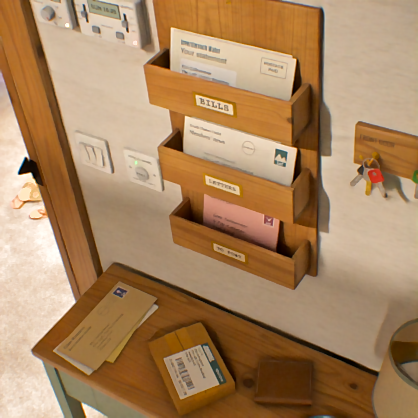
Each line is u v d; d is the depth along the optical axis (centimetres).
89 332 158.0
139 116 138.7
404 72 101.5
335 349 150.4
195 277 162.5
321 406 140.3
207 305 161.5
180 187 143.5
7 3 136.3
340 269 134.2
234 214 137.5
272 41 109.1
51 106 149.2
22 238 302.4
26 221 310.1
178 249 159.4
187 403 139.8
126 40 123.8
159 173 145.1
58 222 181.1
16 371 252.4
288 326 154.5
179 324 158.3
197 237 139.6
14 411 240.4
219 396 142.7
